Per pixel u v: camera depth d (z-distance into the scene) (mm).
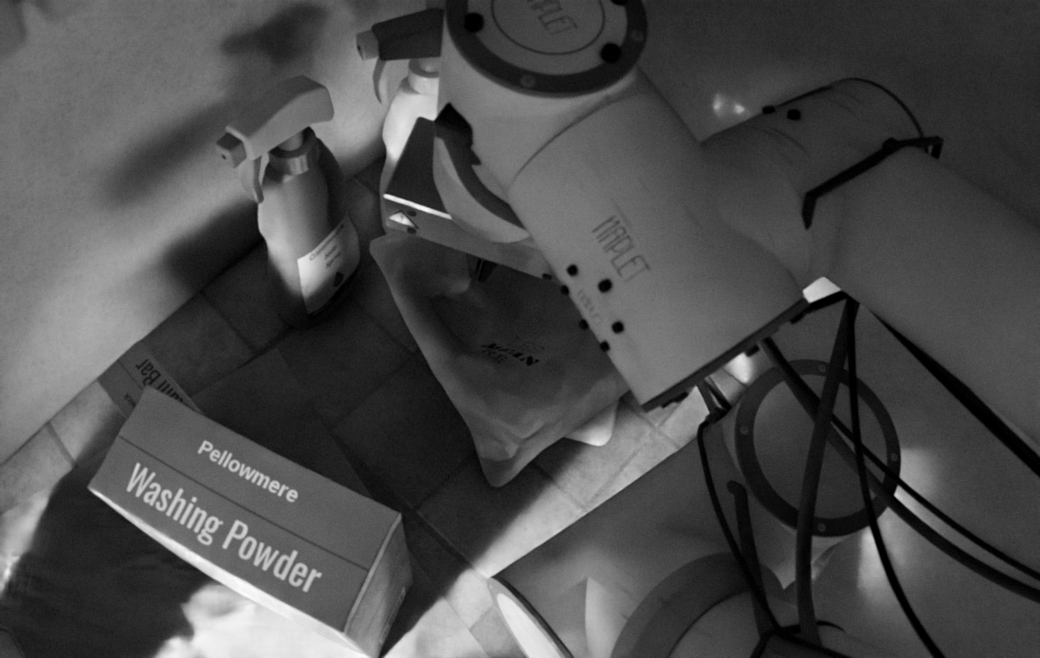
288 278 584
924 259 266
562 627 360
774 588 358
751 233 268
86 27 376
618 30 271
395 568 435
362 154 739
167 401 386
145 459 367
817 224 283
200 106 513
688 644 321
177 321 639
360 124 701
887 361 543
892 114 312
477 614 555
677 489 416
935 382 517
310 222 546
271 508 367
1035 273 237
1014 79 331
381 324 667
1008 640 630
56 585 502
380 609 436
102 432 576
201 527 355
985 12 319
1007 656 646
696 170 269
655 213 260
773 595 355
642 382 276
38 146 403
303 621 408
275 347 641
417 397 638
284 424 607
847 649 281
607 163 264
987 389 260
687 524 397
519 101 266
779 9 415
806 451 424
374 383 639
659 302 261
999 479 522
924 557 656
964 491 561
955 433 532
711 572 345
